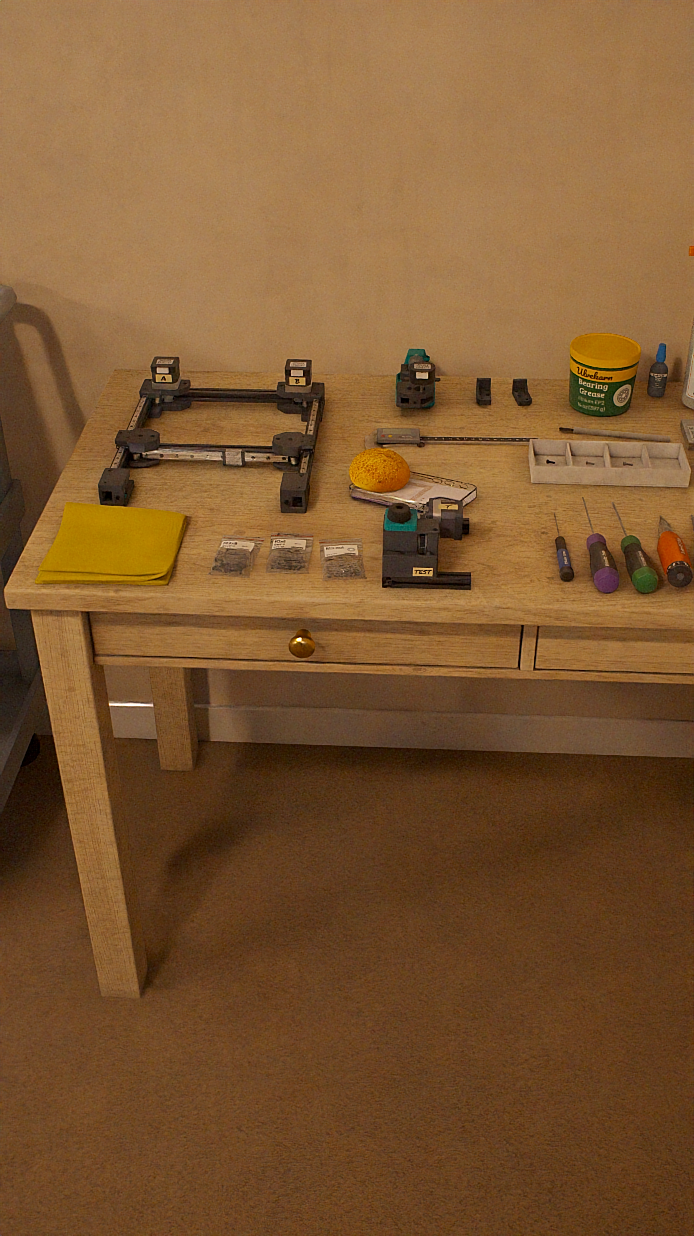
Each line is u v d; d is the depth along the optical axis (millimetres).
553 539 1529
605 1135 1703
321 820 2191
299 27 1649
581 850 2133
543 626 1480
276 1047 1818
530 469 1660
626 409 1804
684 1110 1733
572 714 2289
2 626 2243
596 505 1594
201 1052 1811
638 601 1423
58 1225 1600
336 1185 1645
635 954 1954
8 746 2013
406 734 2322
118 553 1484
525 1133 1706
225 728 2337
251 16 1644
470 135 1717
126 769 2296
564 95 1680
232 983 1910
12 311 1899
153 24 1655
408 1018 1858
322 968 1933
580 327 1867
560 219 1776
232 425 1772
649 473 1622
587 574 1467
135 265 1848
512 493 1619
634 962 1941
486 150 1727
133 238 1824
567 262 1811
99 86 1704
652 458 1689
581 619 1422
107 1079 1774
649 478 1626
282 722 2321
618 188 1747
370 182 1761
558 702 2275
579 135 1709
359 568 1463
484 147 1725
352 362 1918
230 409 1813
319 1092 1758
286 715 2311
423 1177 1654
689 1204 1622
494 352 1897
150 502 1600
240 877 2084
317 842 2149
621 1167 1665
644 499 1607
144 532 1516
